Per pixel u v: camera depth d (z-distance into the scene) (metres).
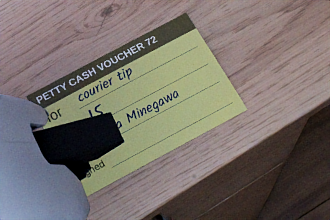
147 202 0.710
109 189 0.716
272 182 1.150
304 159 1.463
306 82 0.735
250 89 0.735
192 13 0.761
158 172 0.718
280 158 1.029
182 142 0.724
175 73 0.742
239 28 0.753
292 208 1.438
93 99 0.739
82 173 0.373
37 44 0.760
